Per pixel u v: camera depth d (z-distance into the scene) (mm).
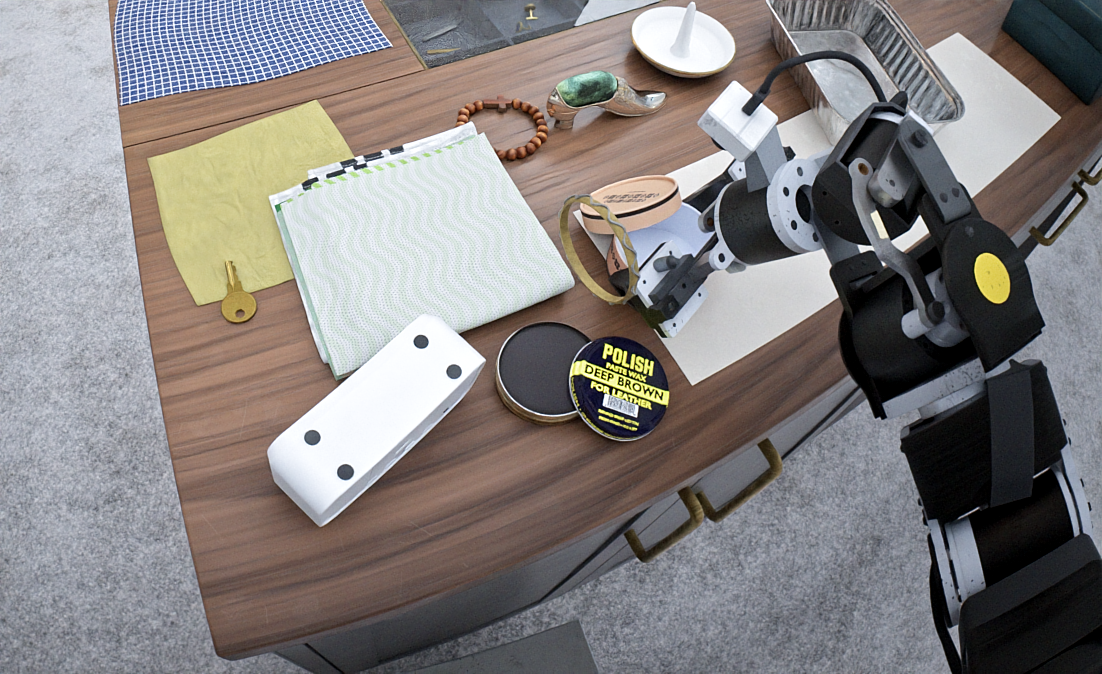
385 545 349
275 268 522
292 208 551
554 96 595
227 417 425
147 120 669
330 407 355
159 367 458
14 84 2129
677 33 702
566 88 590
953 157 516
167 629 907
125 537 1047
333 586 330
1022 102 550
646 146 589
